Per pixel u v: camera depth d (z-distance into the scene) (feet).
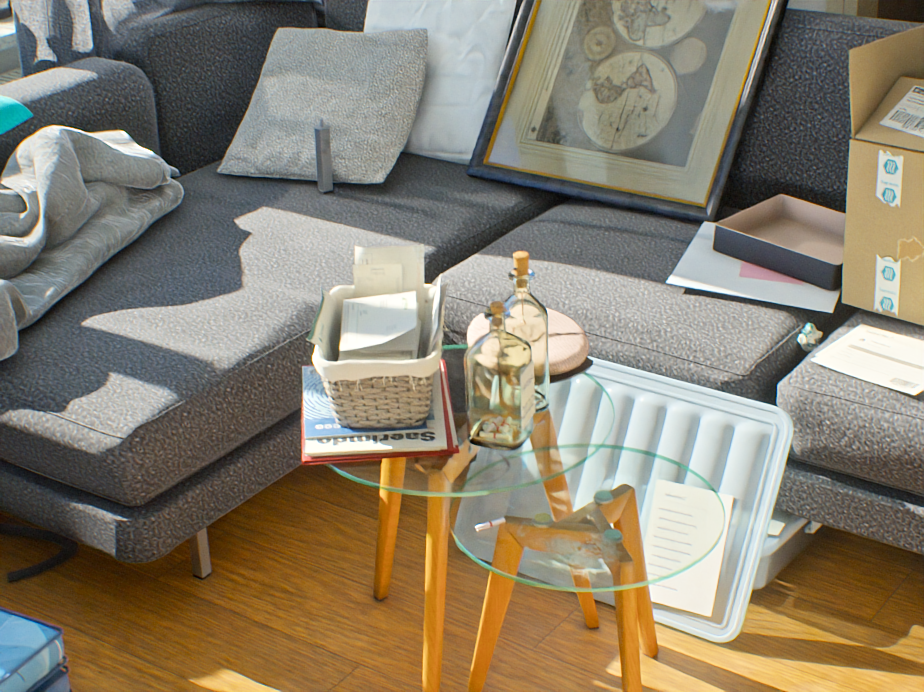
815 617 9.687
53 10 12.875
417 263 9.173
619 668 9.322
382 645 9.593
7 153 11.554
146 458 9.311
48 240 10.930
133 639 9.731
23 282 10.496
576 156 12.021
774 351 9.849
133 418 9.342
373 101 12.436
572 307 10.307
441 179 12.406
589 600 9.566
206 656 9.558
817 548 10.331
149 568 10.397
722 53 11.647
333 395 8.517
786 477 9.634
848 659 9.321
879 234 9.851
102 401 9.505
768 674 9.226
